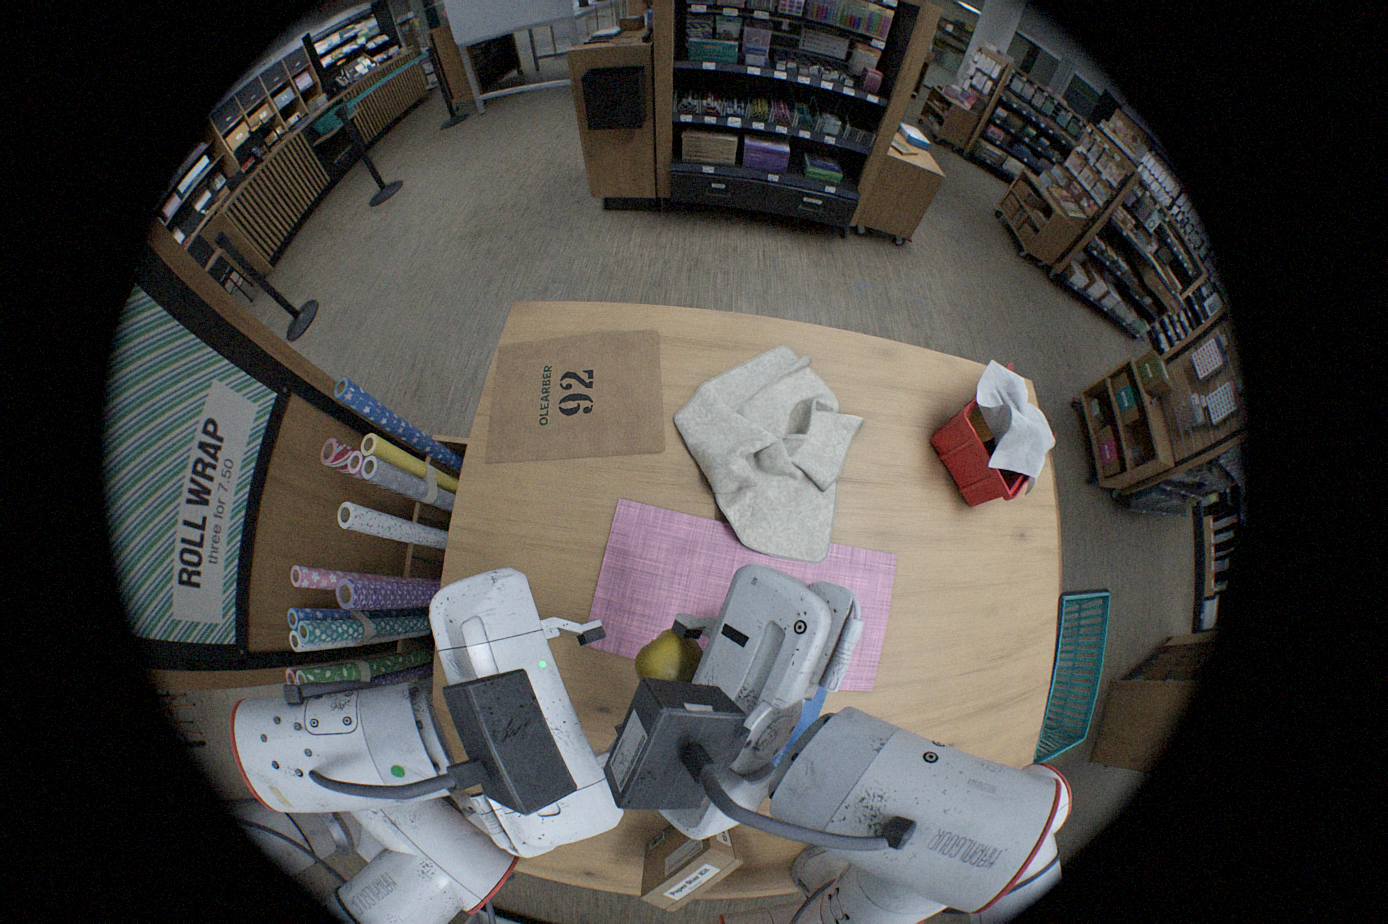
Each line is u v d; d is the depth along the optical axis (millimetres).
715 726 142
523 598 232
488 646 205
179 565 180
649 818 371
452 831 148
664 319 613
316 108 1534
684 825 167
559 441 543
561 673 443
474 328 1502
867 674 438
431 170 2042
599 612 469
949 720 403
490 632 209
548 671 214
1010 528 502
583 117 1202
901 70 754
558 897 733
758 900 743
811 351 598
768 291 1565
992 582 474
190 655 154
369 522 469
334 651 523
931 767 104
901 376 588
